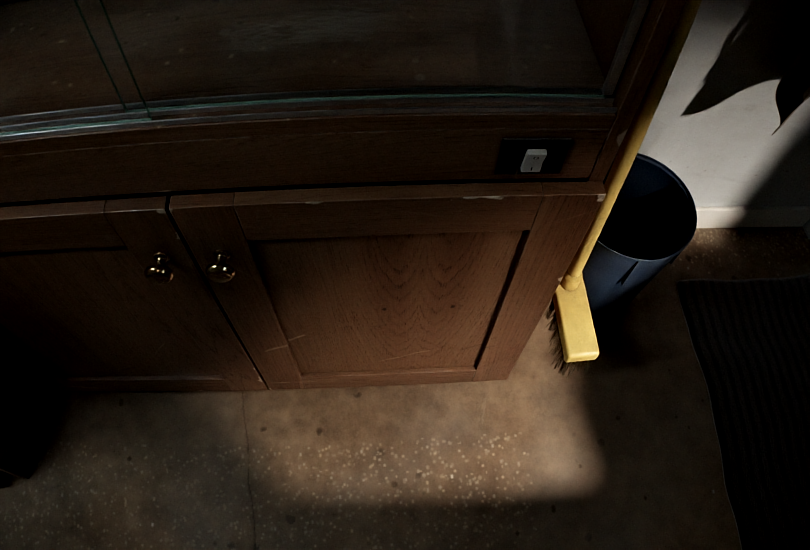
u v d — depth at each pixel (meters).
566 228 0.684
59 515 1.087
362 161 0.591
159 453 1.159
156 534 1.082
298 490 1.135
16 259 0.692
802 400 1.222
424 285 0.811
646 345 1.291
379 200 0.619
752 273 1.384
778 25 0.882
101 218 0.615
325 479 1.147
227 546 1.078
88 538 1.069
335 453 1.172
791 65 0.908
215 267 0.668
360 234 0.675
